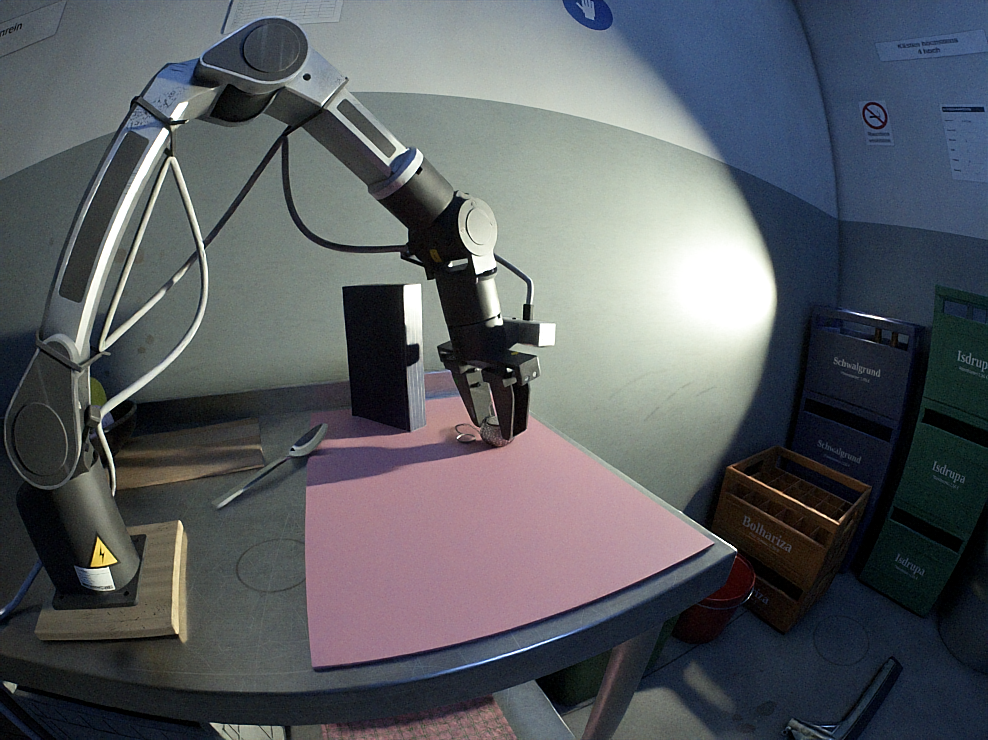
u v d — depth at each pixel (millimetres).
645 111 722
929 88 513
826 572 770
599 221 740
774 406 1135
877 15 542
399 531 308
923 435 696
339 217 571
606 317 793
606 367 820
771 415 1139
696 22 717
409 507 343
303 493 359
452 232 366
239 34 160
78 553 140
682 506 1041
